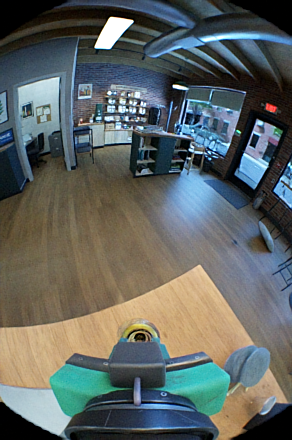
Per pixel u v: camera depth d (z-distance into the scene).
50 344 0.148
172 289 0.300
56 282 0.993
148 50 0.938
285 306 0.913
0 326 0.424
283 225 1.985
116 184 2.262
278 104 1.077
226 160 3.000
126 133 3.868
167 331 0.225
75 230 1.460
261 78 0.971
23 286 0.841
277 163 1.763
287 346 0.463
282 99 0.914
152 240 1.531
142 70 2.493
